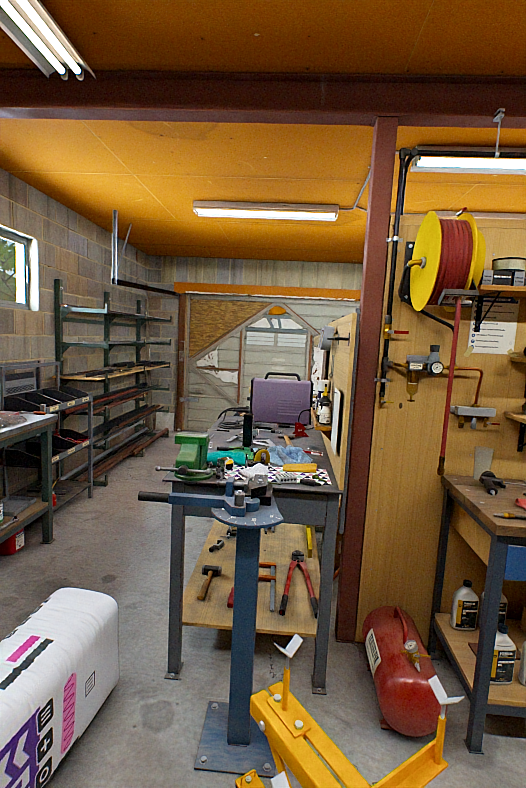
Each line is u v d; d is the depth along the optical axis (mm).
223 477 1796
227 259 6309
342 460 1702
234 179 3136
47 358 3896
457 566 2063
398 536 2065
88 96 1958
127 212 4143
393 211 3691
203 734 1610
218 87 1916
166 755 1530
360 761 1545
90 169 3080
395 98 1872
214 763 1502
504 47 1627
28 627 1541
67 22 1613
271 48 1700
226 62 1801
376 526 2066
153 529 3286
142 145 2641
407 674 1602
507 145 2402
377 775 1498
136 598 2424
